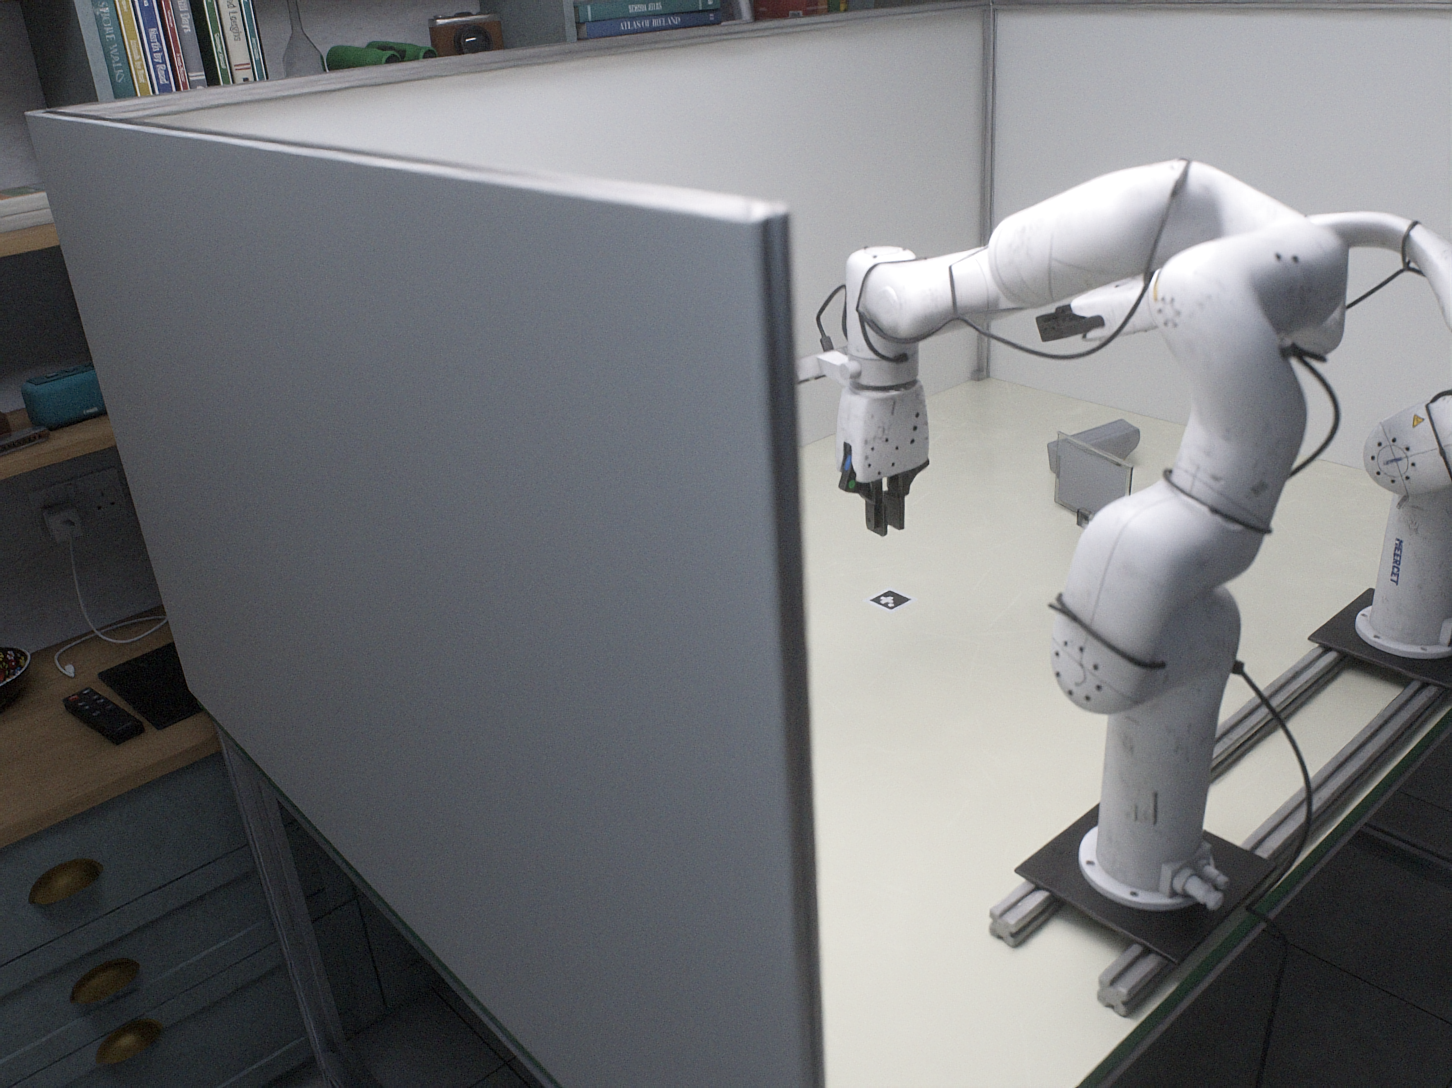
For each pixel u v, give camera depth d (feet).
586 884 2.795
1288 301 2.948
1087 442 6.901
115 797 5.691
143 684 6.335
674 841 2.398
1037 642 5.394
